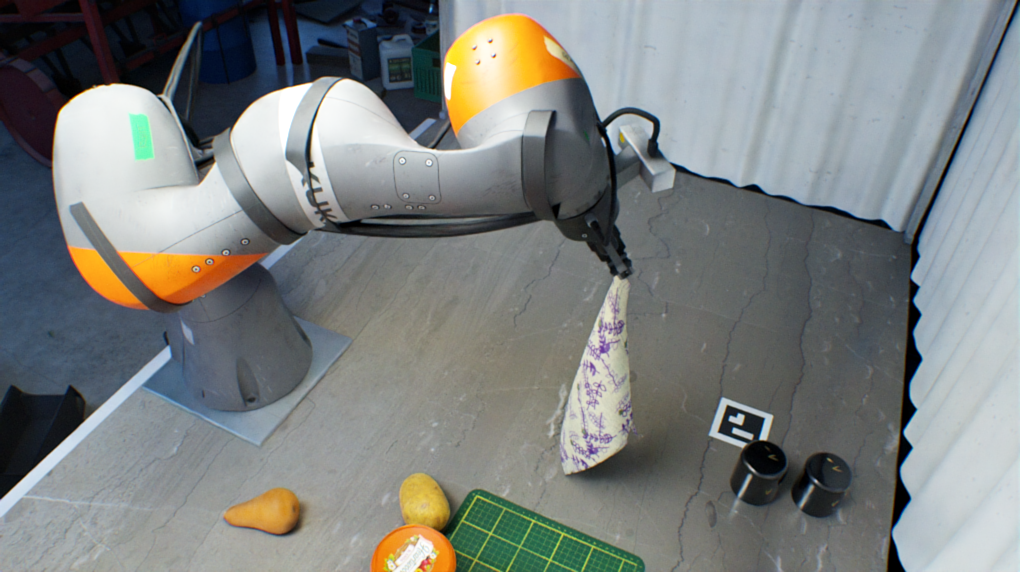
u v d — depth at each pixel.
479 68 0.625
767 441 1.143
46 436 1.992
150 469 1.170
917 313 2.238
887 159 1.646
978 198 1.313
